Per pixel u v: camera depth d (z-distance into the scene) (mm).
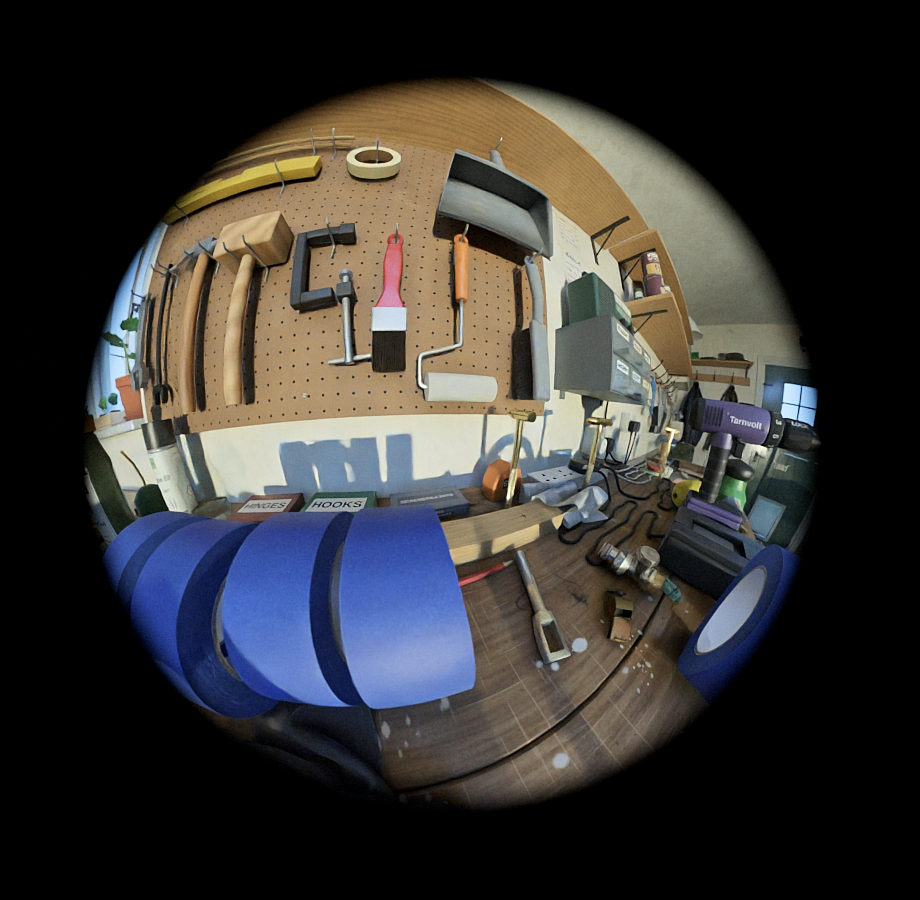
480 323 264
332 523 73
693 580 62
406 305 220
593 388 280
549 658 63
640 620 66
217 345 122
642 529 175
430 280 217
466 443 344
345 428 264
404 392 259
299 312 168
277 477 236
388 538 63
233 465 195
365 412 247
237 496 207
